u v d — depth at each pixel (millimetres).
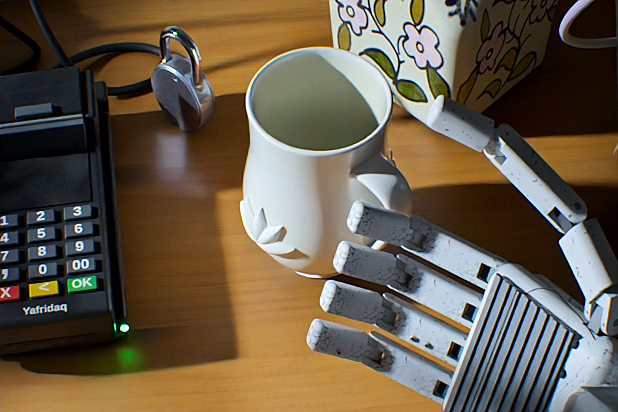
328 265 831
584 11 1038
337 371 823
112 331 815
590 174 928
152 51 998
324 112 866
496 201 912
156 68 933
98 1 1040
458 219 901
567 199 659
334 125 874
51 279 818
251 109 800
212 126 954
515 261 879
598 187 921
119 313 824
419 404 808
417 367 727
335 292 717
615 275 646
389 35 924
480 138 661
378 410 805
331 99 856
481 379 692
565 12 1036
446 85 910
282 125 865
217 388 814
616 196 915
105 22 1024
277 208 813
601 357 643
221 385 816
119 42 1010
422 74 920
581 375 648
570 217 657
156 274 870
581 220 658
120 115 961
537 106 970
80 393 811
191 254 880
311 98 856
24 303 806
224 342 836
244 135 949
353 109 854
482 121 661
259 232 827
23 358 826
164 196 912
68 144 881
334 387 816
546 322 665
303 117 868
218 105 968
